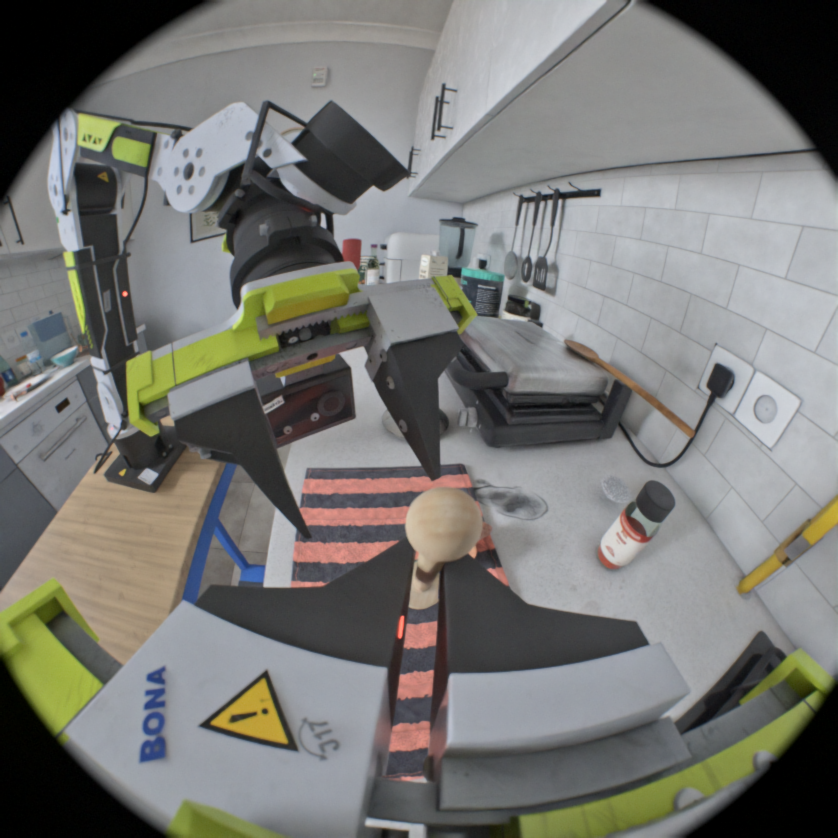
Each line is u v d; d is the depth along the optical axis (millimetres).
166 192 93
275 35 458
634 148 254
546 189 627
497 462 393
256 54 512
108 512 231
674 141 183
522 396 389
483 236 1145
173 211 949
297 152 88
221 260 1255
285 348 121
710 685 118
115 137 61
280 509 100
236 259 108
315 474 338
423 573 71
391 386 135
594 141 288
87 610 128
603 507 332
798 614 118
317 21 443
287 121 838
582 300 608
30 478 384
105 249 144
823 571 104
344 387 194
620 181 369
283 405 173
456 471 366
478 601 52
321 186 109
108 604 145
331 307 116
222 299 1402
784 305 155
